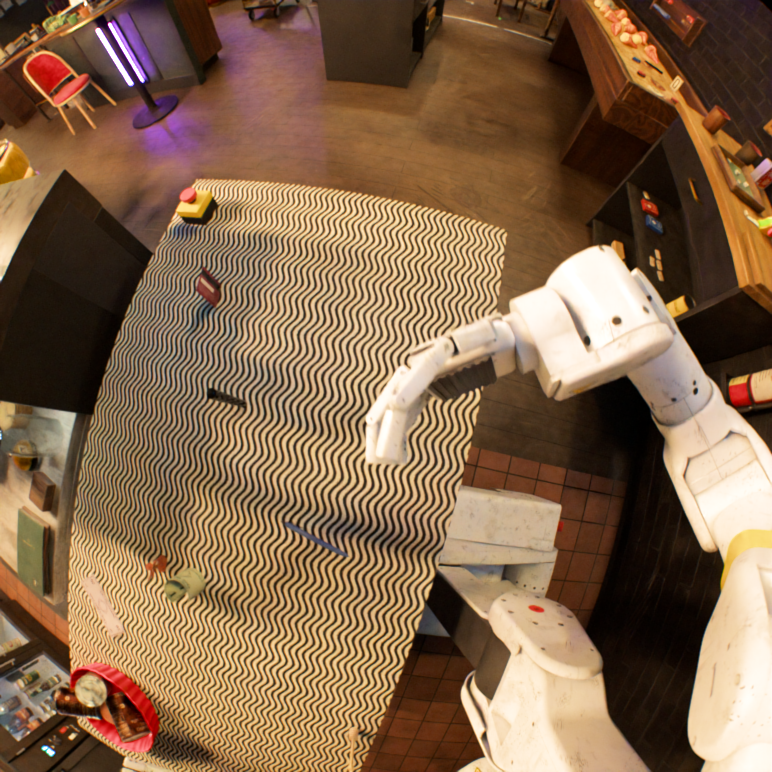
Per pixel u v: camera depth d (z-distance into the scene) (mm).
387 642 498
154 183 1588
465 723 1086
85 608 484
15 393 379
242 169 1585
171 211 1539
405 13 1154
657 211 1073
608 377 224
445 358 194
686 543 830
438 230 635
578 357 205
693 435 244
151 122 1700
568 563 1235
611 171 1497
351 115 1668
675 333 227
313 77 1769
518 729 251
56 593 491
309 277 614
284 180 1562
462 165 1590
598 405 1359
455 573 714
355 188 1548
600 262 203
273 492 545
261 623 501
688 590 732
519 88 1783
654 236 1066
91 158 1685
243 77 1798
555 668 272
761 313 545
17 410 509
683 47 761
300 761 434
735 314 616
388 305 604
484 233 636
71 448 558
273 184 658
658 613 816
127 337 594
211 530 531
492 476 1306
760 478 199
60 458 542
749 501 199
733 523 202
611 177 1540
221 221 641
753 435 211
